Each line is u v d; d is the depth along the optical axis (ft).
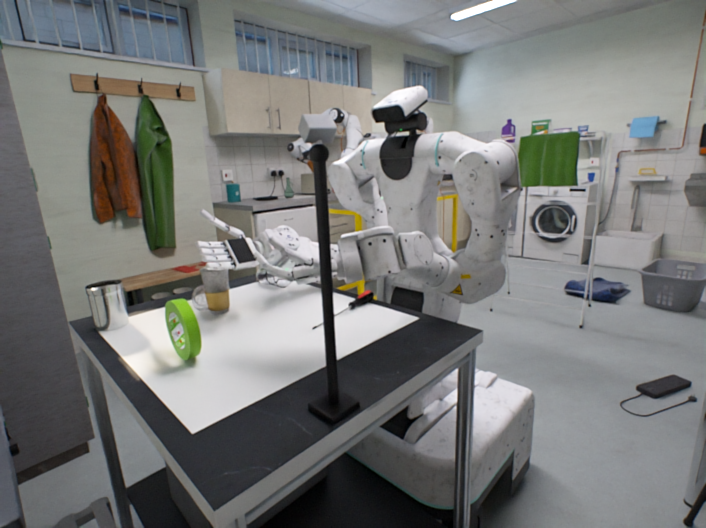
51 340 5.028
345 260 2.430
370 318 3.162
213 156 10.236
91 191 8.452
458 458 3.110
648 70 12.716
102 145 8.352
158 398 2.189
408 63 16.206
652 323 8.820
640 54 12.777
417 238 2.608
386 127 3.460
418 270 2.718
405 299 3.824
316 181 1.713
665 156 12.848
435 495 3.496
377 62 13.959
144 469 5.180
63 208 8.151
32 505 4.708
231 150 10.560
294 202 9.781
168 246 9.487
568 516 4.233
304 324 3.104
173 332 2.691
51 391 5.112
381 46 13.981
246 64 10.991
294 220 9.864
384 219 4.066
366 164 3.645
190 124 9.703
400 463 3.674
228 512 1.494
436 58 16.356
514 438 4.137
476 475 3.518
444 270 2.878
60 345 5.105
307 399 2.111
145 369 2.512
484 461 3.602
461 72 17.121
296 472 1.718
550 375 6.928
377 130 14.481
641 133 12.696
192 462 1.697
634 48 12.853
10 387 4.808
